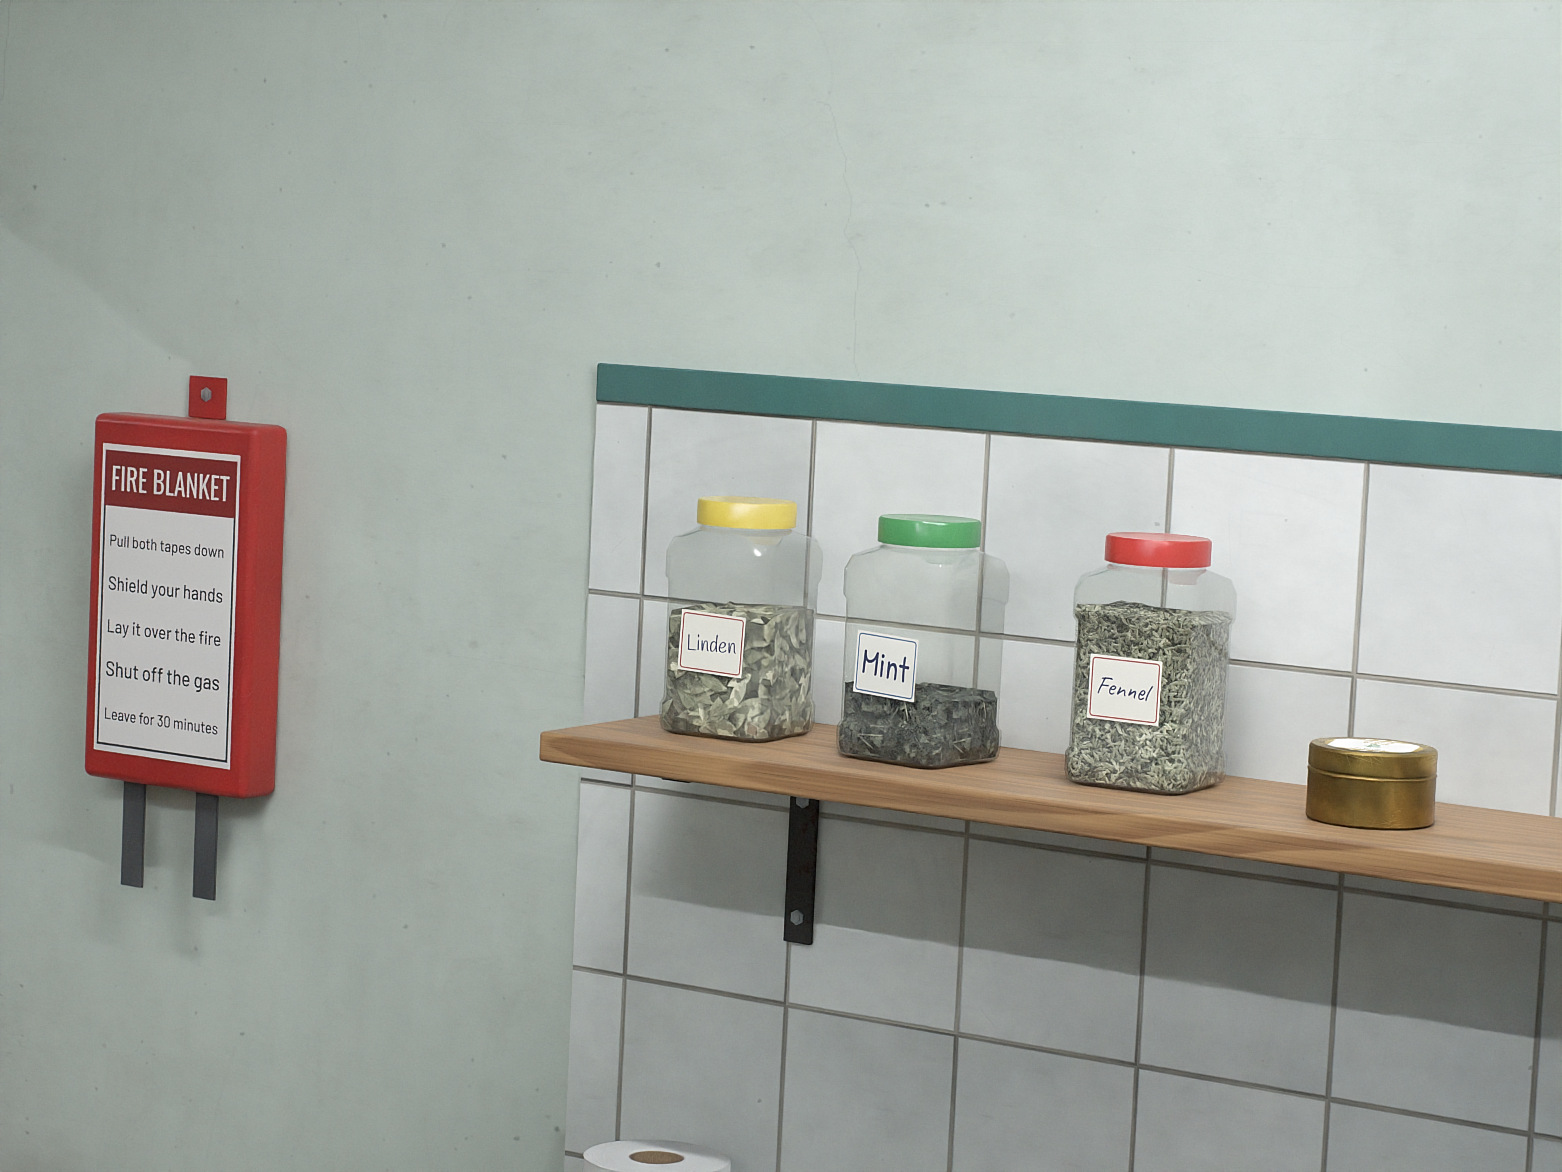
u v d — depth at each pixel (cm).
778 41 284.5
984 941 278.4
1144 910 271.2
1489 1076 257.8
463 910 304.7
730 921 290.2
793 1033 287.7
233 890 317.5
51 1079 329.7
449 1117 306.5
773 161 285.3
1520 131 253.7
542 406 297.9
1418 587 258.7
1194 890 269.0
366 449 307.5
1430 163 257.3
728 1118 291.3
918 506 279.4
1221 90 265.3
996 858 277.5
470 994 304.7
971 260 276.7
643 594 293.0
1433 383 258.0
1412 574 258.9
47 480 326.3
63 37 322.7
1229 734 266.9
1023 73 273.6
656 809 293.4
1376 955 261.8
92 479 323.5
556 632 298.3
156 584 314.1
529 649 299.8
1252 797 256.3
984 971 278.5
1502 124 254.4
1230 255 265.6
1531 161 253.4
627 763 268.5
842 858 284.6
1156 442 268.4
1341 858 239.6
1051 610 274.0
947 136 277.2
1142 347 269.6
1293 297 263.2
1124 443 270.1
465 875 304.4
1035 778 260.4
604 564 294.8
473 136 300.1
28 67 325.0
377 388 306.6
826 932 285.7
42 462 326.5
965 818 254.1
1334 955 263.5
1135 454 269.7
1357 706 261.6
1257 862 266.2
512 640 300.7
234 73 312.8
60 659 326.6
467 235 300.9
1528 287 254.0
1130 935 271.9
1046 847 275.2
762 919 288.7
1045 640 274.3
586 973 297.8
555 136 295.9
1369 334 260.3
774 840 287.7
